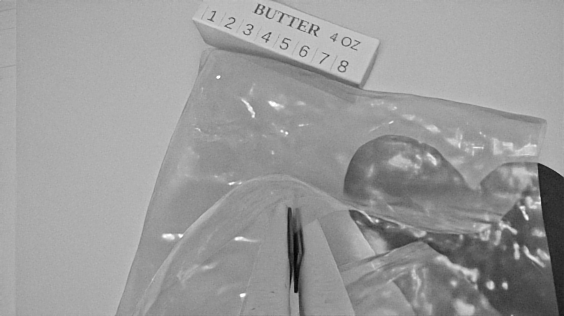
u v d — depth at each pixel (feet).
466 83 0.915
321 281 0.315
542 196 0.833
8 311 0.889
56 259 0.898
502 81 0.908
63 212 0.924
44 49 1.036
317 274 0.321
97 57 1.017
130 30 1.028
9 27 1.074
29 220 0.926
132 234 0.897
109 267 0.883
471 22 0.950
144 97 0.978
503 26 0.941
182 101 0.966
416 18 0.965
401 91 0.924
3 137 0.995
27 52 1.038
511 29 0.937
